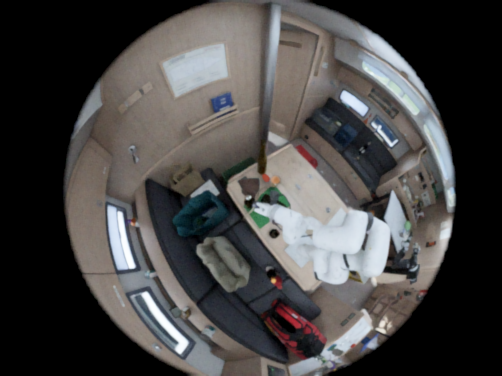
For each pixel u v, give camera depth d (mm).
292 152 1012
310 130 1729
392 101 461
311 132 1740
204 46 236
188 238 865
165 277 472
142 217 610
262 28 215
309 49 489
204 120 703
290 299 765
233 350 251
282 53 673
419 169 524
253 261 912
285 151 1013
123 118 255
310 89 1047
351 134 1218
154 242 555
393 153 1009
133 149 453
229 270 855
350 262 272
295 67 795
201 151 1008
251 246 960
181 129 680
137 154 517
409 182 800
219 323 375
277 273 813
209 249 846
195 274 611
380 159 1186
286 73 926
